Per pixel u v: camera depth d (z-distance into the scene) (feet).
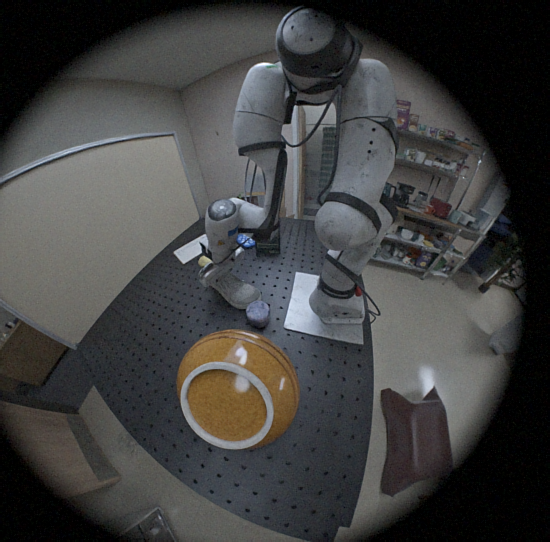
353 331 1.346
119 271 2.468
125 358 1.540
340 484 0.505
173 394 1.221
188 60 1.987
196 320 1.844
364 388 0.970
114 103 2.094
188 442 0.899
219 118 4.390
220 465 0.757
